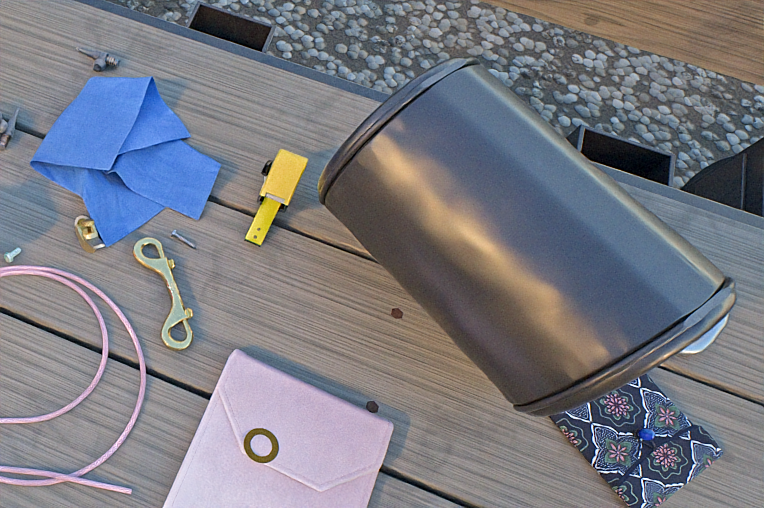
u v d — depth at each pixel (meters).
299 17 1.454
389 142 0.450
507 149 0.422
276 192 0.565
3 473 0.507
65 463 0.511
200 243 0.589
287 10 1.462
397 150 0.448
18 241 0.589
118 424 0.523
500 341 0.435
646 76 1.395
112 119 0.615
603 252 0.394
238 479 0.495
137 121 0.621
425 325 0.560
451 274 0.444
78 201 0.606
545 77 1.392
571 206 0.406
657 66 1.407
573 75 1.395
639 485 0.497
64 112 0.624
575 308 0.398
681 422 0.519
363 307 0.566
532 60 1.410
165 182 0.612
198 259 0.583
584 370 0.400
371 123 0.458
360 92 0.707
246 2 1.470
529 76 1.392
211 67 0.671
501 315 0.427
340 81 0.713
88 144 0.607
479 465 0.513
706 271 0.390
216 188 0.613
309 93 0.658
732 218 0.648
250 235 0.587
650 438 0.504
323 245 0.590
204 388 0.537
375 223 0.478
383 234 0.477
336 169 0.483
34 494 0.501
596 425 0.517
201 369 0.543
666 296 0.382
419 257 0.458
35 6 0.702
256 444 0.501
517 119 0.432
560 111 1.356
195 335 0.554
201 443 0.506
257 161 0.625
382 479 0.508
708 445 0.510
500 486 0.507
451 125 0.433
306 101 0.654
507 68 1.401
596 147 0.708
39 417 0.520
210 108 0.650
